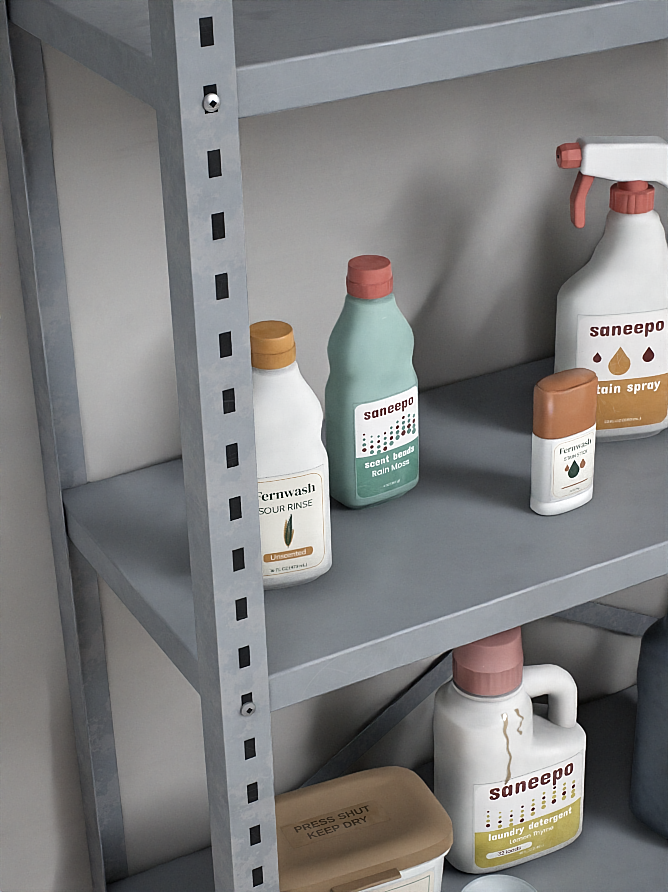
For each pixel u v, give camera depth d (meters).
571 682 1.587
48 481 1.405
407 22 1.064
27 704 1.503
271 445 1.217
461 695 1.541
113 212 1.354
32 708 1.507
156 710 1.575
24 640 1.474
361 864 1.441
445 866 1.626
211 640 1.150
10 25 1.247
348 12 1.090
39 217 1.318
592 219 1.594
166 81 0.982
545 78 1.505
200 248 1.016
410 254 1.510
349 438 1.340
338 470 1.360
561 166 1.363
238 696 1.169
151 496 1.407
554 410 1.318
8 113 1.256
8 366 1.363
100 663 1.514
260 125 1.387
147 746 1.587
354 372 1.317
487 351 1.596
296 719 1.664
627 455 1.447
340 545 1.332
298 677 1.195
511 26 1.066
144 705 1.566
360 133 1.436
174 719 1.590
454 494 1.397
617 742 1.784
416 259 1.515
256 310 1.455
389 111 1.441
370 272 1.293
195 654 1.208
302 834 1.475
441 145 1.480
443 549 1.322
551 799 1.592
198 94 0.976
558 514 1.364
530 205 1.553
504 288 1.576
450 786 1.571
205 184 1.001
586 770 1.745
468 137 1.490
